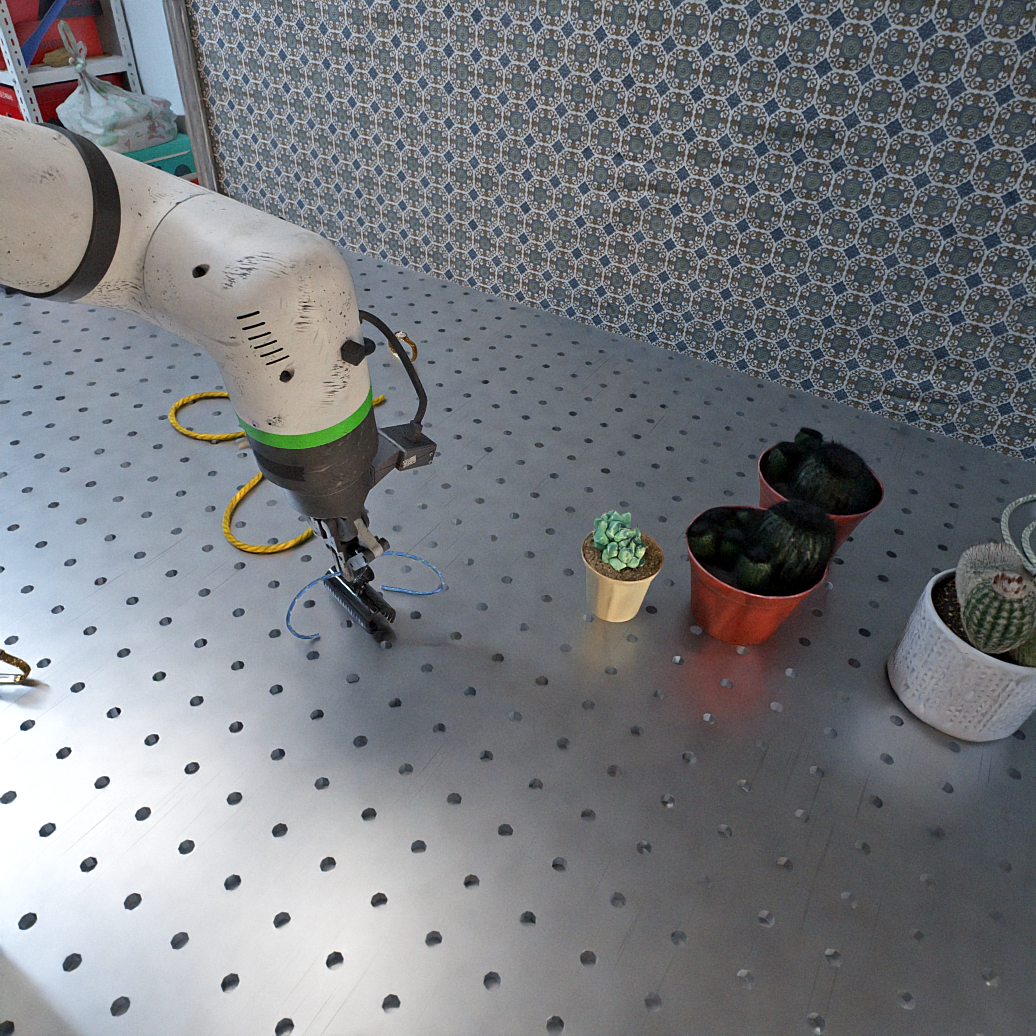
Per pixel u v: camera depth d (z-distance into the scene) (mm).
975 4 866
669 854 625
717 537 763
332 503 634
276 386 514
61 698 709
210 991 533
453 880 600
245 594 821
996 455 1102
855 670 783
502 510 951
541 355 1262
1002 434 1092
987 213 964
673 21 1034
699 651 792
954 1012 546
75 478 957
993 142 923
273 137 1510
